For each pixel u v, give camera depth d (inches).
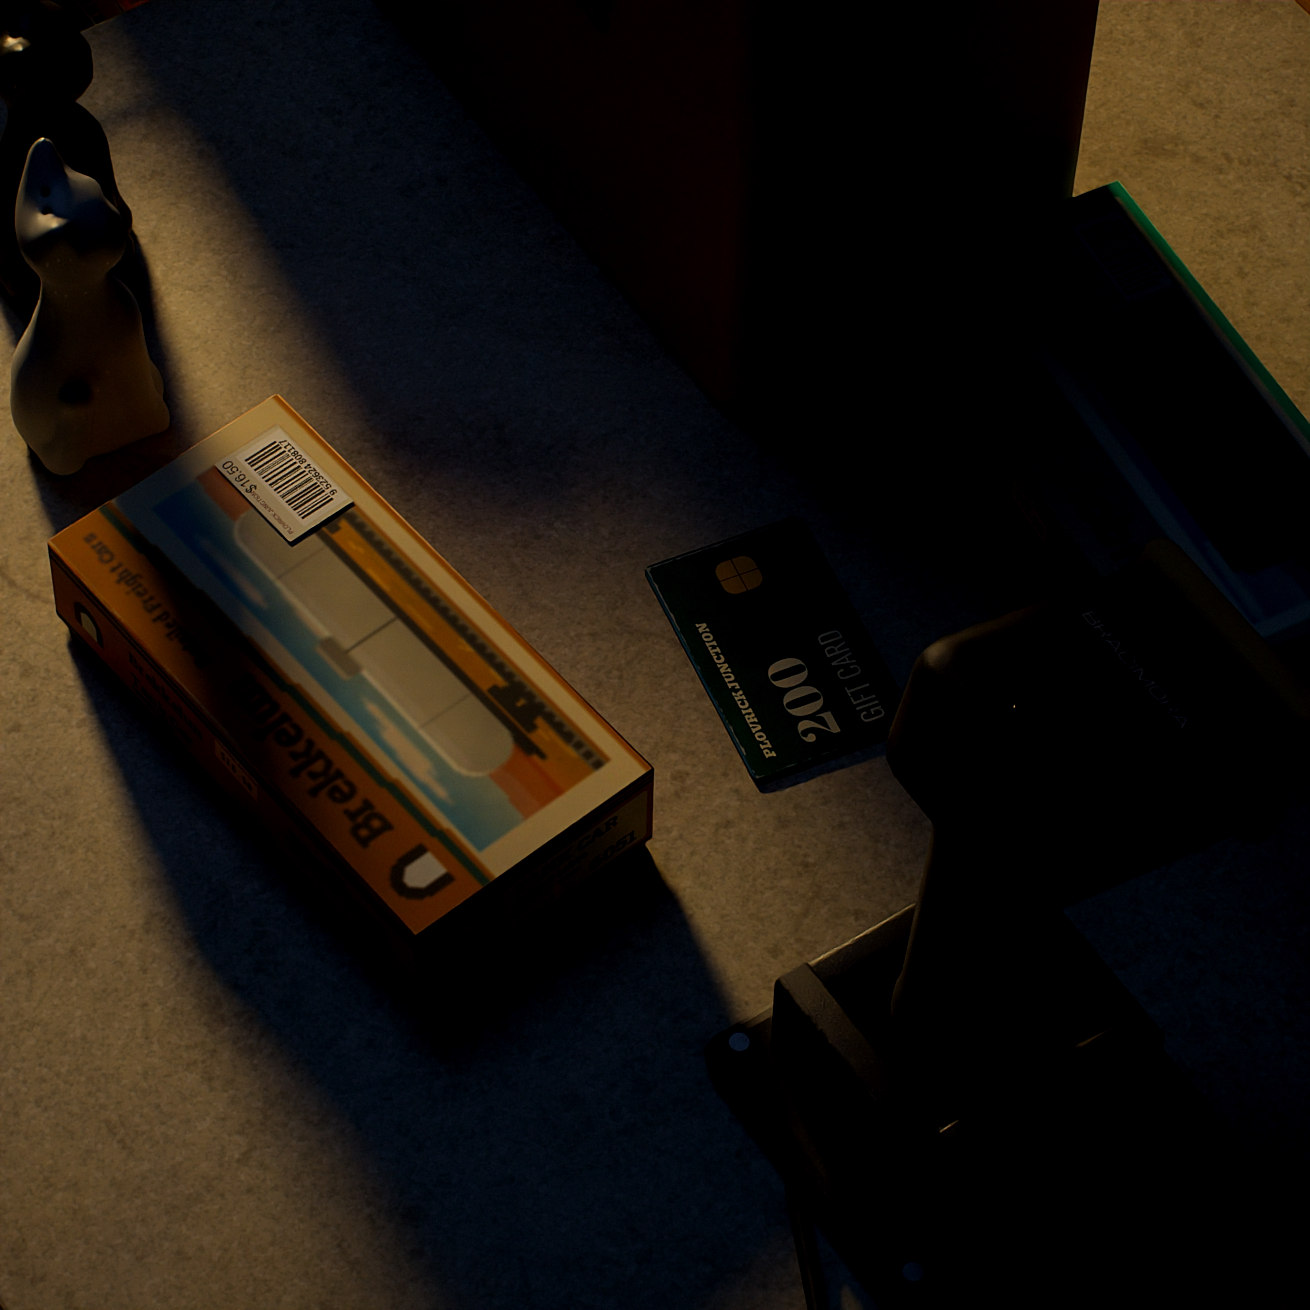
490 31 49.90
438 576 45.39
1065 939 42.11
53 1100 43.13
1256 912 44.65
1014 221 48.66
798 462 48.41
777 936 44.42
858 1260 41.71
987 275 48.13
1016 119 47.83
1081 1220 42.35
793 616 46.95
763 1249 42.13
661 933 44.43
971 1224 41.79
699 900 44.69
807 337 48.58
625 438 48.61
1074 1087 41.10
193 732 44.97
